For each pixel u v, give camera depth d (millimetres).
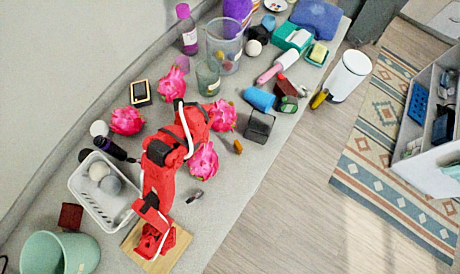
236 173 634
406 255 1302
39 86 461
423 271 1250
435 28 2064
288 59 726
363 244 1355
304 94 697
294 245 1376
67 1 399
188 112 317
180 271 540
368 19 1579
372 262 1305
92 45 538
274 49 806
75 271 424
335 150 1612
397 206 1435
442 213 1392
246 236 1405
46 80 470
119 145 669
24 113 458
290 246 1374
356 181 1517
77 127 637
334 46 818
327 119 1709
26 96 440
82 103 625
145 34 693
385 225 1394
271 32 841
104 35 553
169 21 754
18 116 445
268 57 790
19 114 445
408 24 2231
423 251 1302
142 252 478
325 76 1868
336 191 1499
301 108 710
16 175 516
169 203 349
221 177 630
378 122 1694
